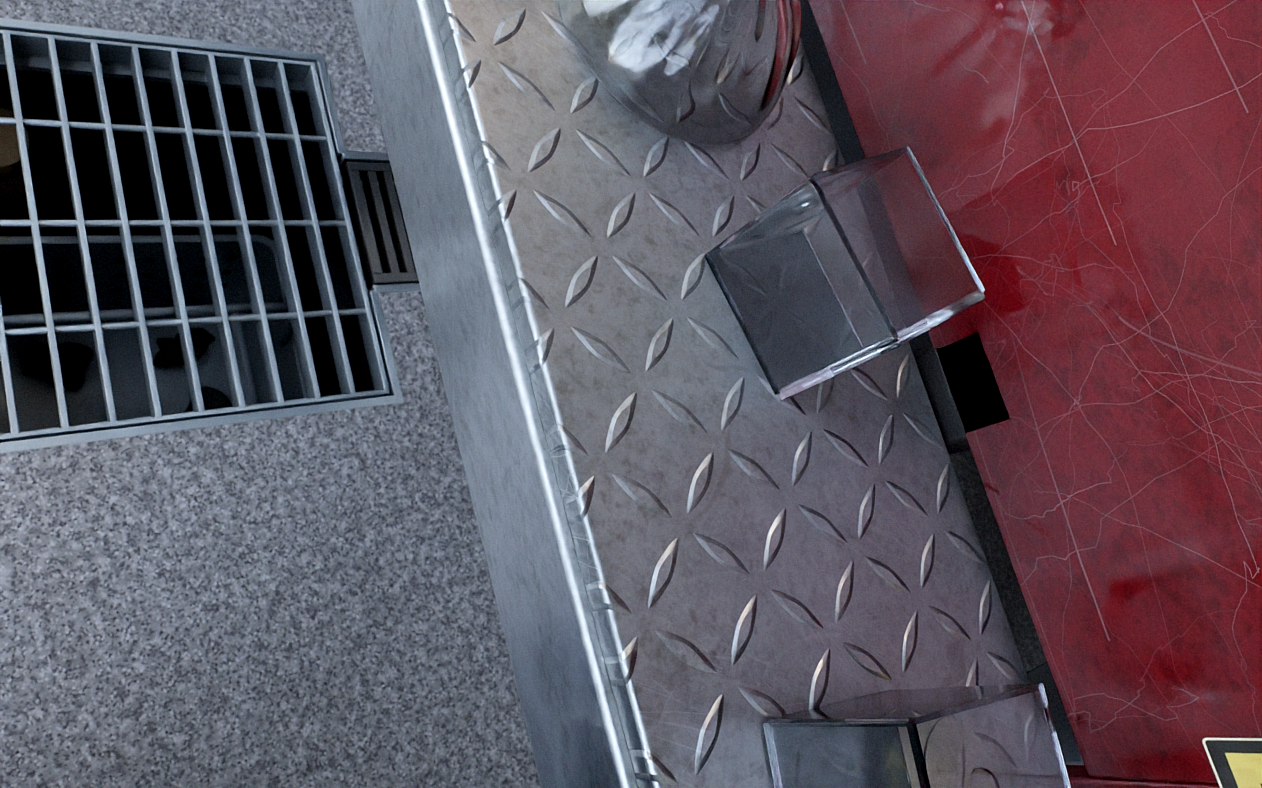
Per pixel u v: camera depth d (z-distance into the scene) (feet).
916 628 1.351
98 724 2.146
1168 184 1.208
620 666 1.065
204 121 3.249
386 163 3.097
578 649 1.112
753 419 1.305
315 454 2.638
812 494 1.322
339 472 2.660
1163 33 1.191
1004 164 1.399
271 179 2.844
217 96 2.835
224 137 2.813
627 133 1.353
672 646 1.105
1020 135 1.372
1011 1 1.358
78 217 2.491
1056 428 1.380
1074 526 1.375
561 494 1.135
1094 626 1.367
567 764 1.174
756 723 1.136
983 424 1.484
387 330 2.894
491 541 1.288
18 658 2.103
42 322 2.683
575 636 1.115
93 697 2.158
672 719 1.072
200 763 2.234
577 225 1.240
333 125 3.027
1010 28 1.365
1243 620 1.196
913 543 1.409
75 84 2.872
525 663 1.243
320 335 3.465
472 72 1.225
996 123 1.402
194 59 2.868
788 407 1.353
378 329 2.883
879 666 1.284
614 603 1.079
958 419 1.522
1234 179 1.144
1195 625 1.247
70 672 2.149
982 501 4.325
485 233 1.208
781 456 1.312
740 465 1.262
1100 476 1.332
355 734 2.452
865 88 1.600
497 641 2.760
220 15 2.929
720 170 1.444
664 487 1.177
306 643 2.458
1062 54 1.305
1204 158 1.169
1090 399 1.331
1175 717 1.284
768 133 1.545
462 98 1.233
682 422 1.229
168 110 3.131
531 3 1.330
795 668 1.199
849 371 1.459
